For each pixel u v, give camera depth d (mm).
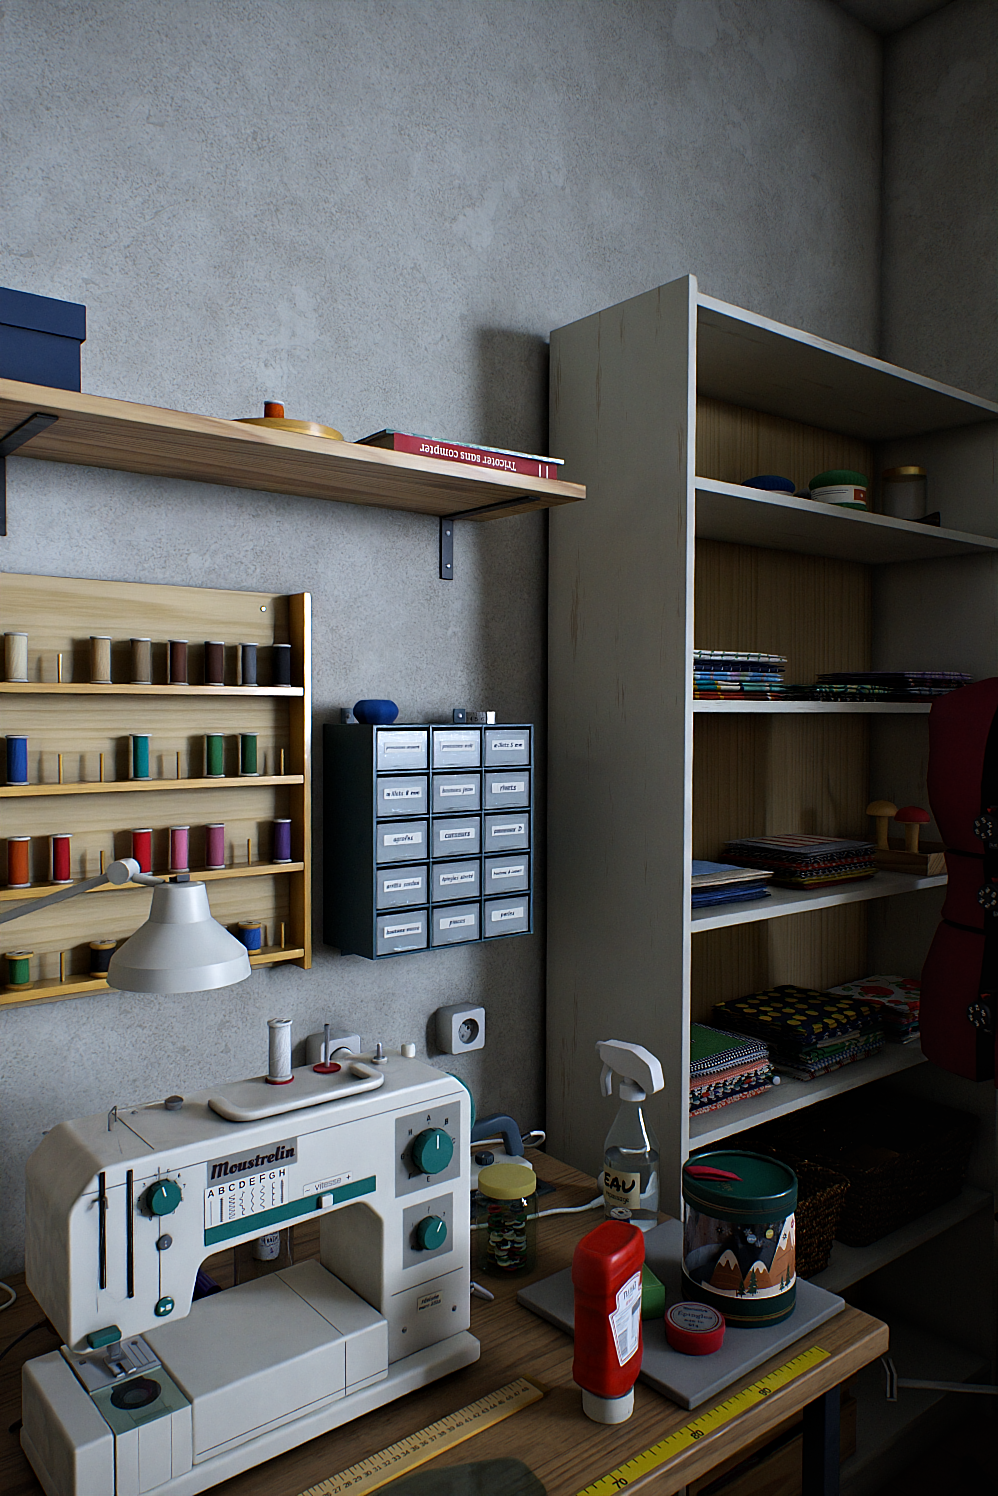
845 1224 1921
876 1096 2305
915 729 2252
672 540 1535
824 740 2227
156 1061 1378
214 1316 1014
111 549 1325
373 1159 1014
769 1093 1744
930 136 2265
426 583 1622
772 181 2115
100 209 1306
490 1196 1249
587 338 1665
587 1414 1005
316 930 1519
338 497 1491
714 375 1841
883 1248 1918
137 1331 875
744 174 2061
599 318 1643
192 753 1389
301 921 1455
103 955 1288
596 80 1813
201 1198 907
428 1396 1034
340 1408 976
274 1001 1481
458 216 1641
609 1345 978
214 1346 966
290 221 1465
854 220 2292
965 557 2161
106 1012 1336
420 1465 939
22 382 1032
